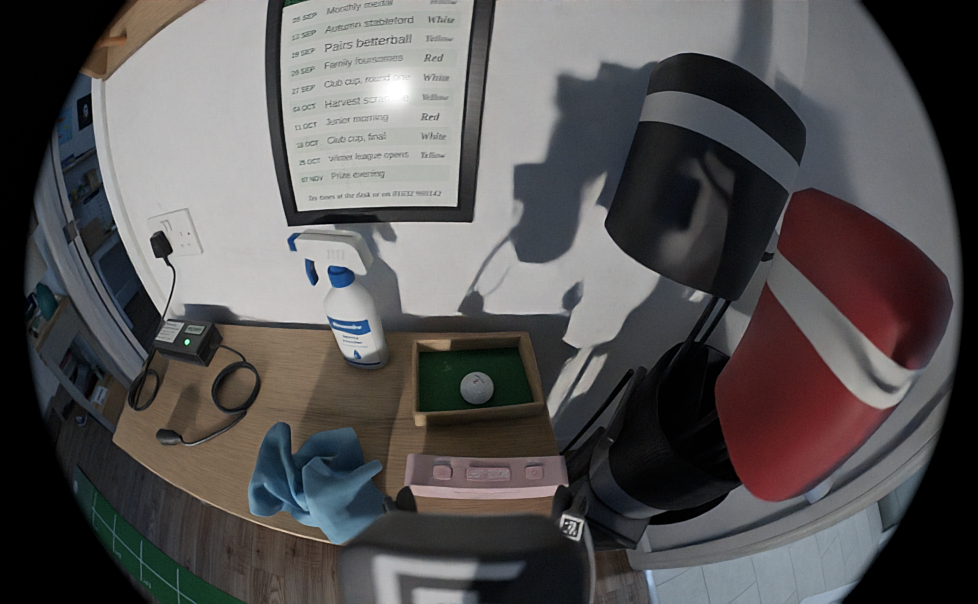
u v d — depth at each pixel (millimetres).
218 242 313
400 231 359
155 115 149
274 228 323
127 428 156
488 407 358
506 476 234
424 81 238
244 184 272
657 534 567
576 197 355
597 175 337
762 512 277
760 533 247
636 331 561
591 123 292
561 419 806
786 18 127
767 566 400
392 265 392
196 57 133
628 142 308
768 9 132
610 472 375
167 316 363
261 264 354
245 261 345
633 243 228
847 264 56
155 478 428
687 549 420
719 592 405
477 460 246
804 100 217
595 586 563
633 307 510
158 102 140
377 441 306
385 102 246
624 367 653
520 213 364
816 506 156
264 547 491
